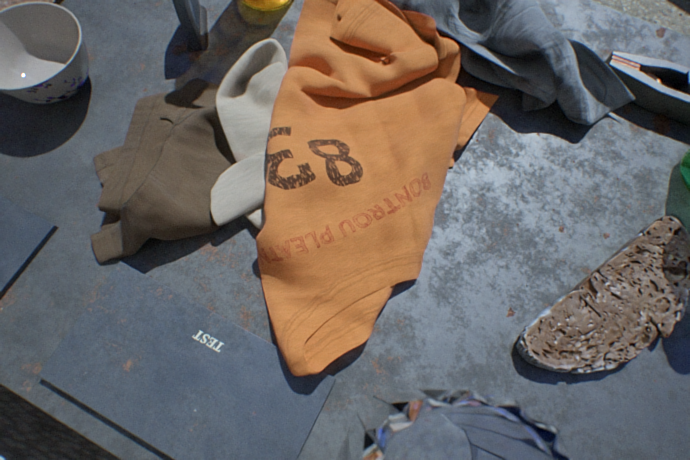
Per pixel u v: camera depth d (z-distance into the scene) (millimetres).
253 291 333
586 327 315
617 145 386
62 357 305
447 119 351
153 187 310
